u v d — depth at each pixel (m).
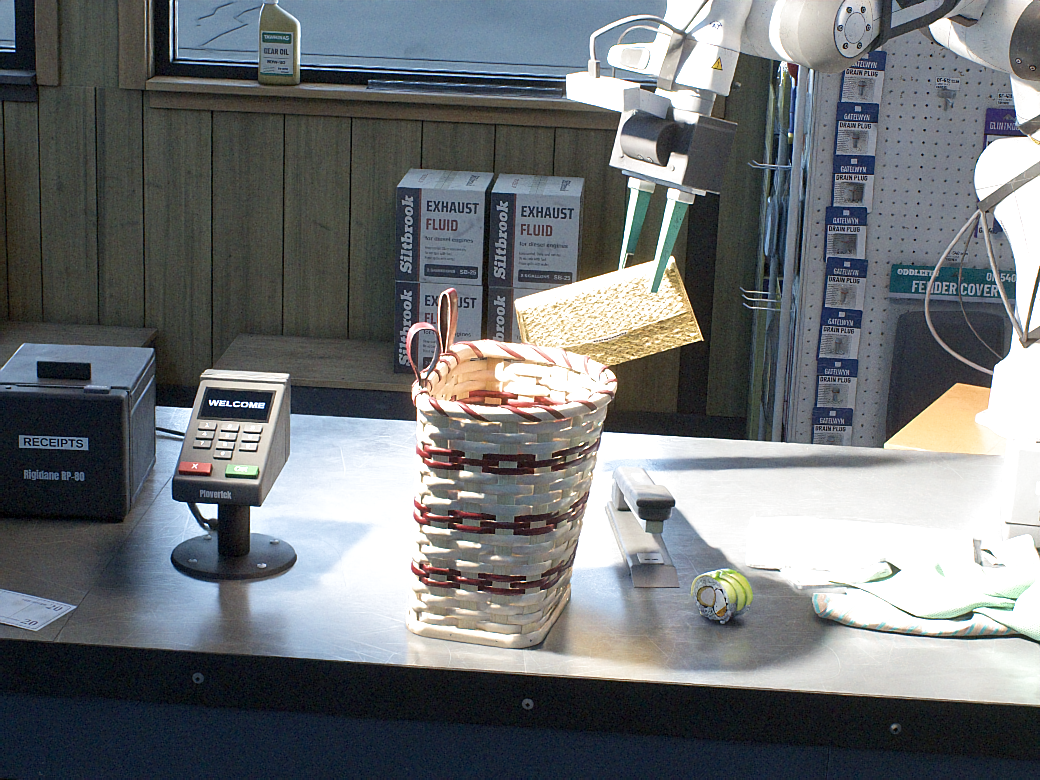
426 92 5.640
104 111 5.743
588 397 1.935
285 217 5.787
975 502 2.398
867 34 2.265
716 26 2.252
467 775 1.944
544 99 5.605
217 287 5.854
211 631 1.970
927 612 2.032
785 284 4.544
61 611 1.999
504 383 2.084
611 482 2.417
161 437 2.511
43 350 2.346
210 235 5.816
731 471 2.470
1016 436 2.252
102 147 5.770
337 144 5.722
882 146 4.485
